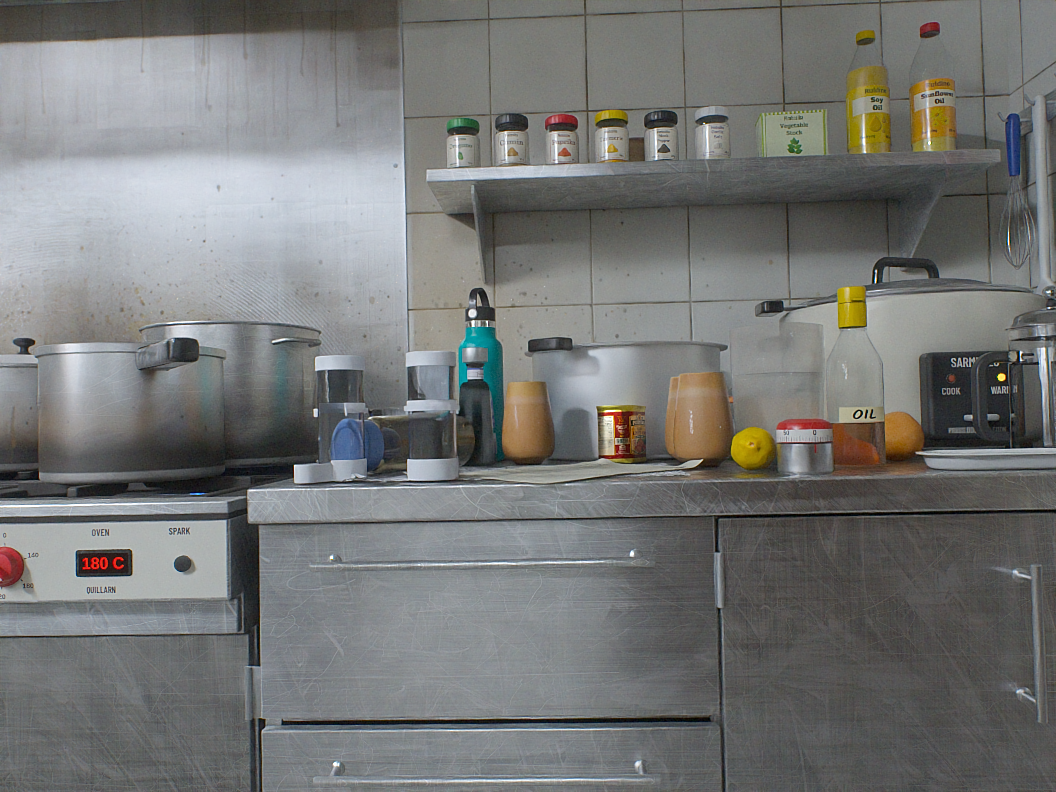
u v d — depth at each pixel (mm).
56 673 988
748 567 929
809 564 926
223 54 1755
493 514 914
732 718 926
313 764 943
